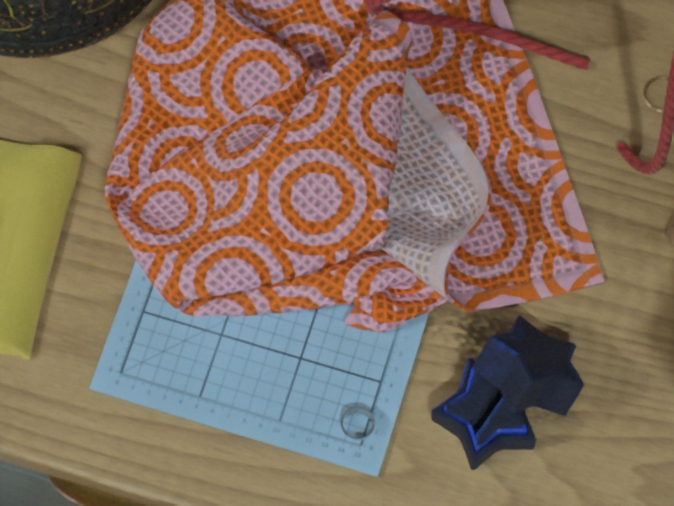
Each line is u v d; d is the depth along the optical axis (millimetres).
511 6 1274
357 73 1196
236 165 1192
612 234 1216
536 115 1243
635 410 1175
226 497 1163
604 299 1201
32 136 1251
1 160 1236
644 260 1209
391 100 1204
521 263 1203
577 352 1189
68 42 1259
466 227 1184
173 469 1170
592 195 1226
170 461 1172
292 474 1167
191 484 1167
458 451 1169
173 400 1183
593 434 1171
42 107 1258
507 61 1255
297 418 1176
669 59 1258
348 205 1182
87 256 1221
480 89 1247
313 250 1180
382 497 1161
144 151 1223
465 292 1188
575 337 1193
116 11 1256
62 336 1202
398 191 1202
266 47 1232
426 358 1191
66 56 1271
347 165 1186
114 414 1184
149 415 1183
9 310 1193
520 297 1196
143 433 1179
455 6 1266
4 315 1191
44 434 1180
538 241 1210
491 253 1201
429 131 1234
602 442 1169
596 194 1226
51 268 1219
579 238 1213
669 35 1264
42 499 1699
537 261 1206
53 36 1250
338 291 1183
